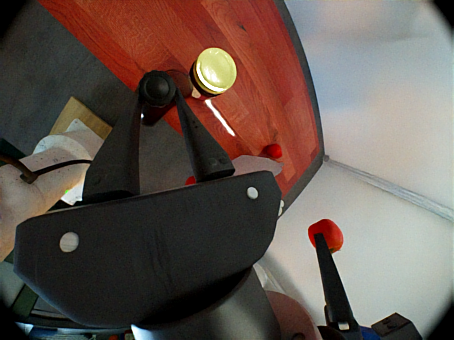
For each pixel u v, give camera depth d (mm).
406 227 302
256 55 296
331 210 595
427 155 213
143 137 261
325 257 127
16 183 51
